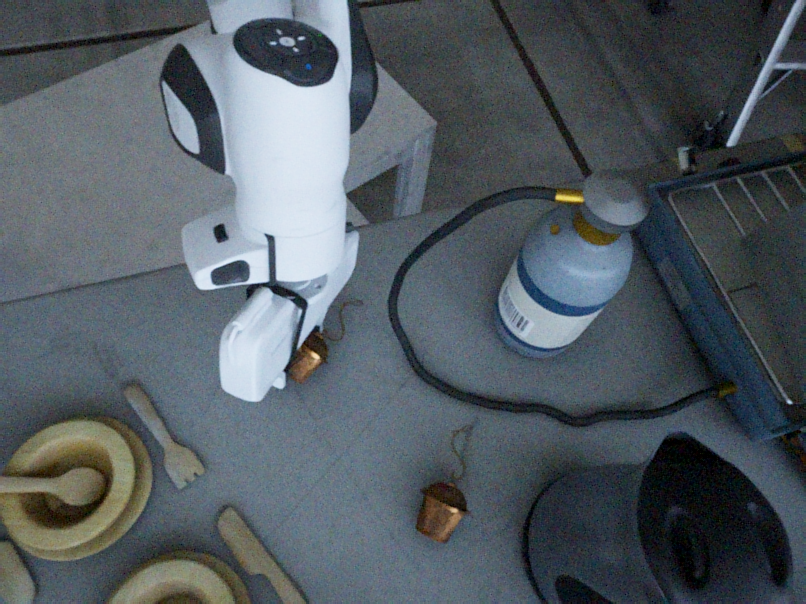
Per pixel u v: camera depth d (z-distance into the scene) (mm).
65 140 874
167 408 598
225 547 548
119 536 534
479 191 1667
